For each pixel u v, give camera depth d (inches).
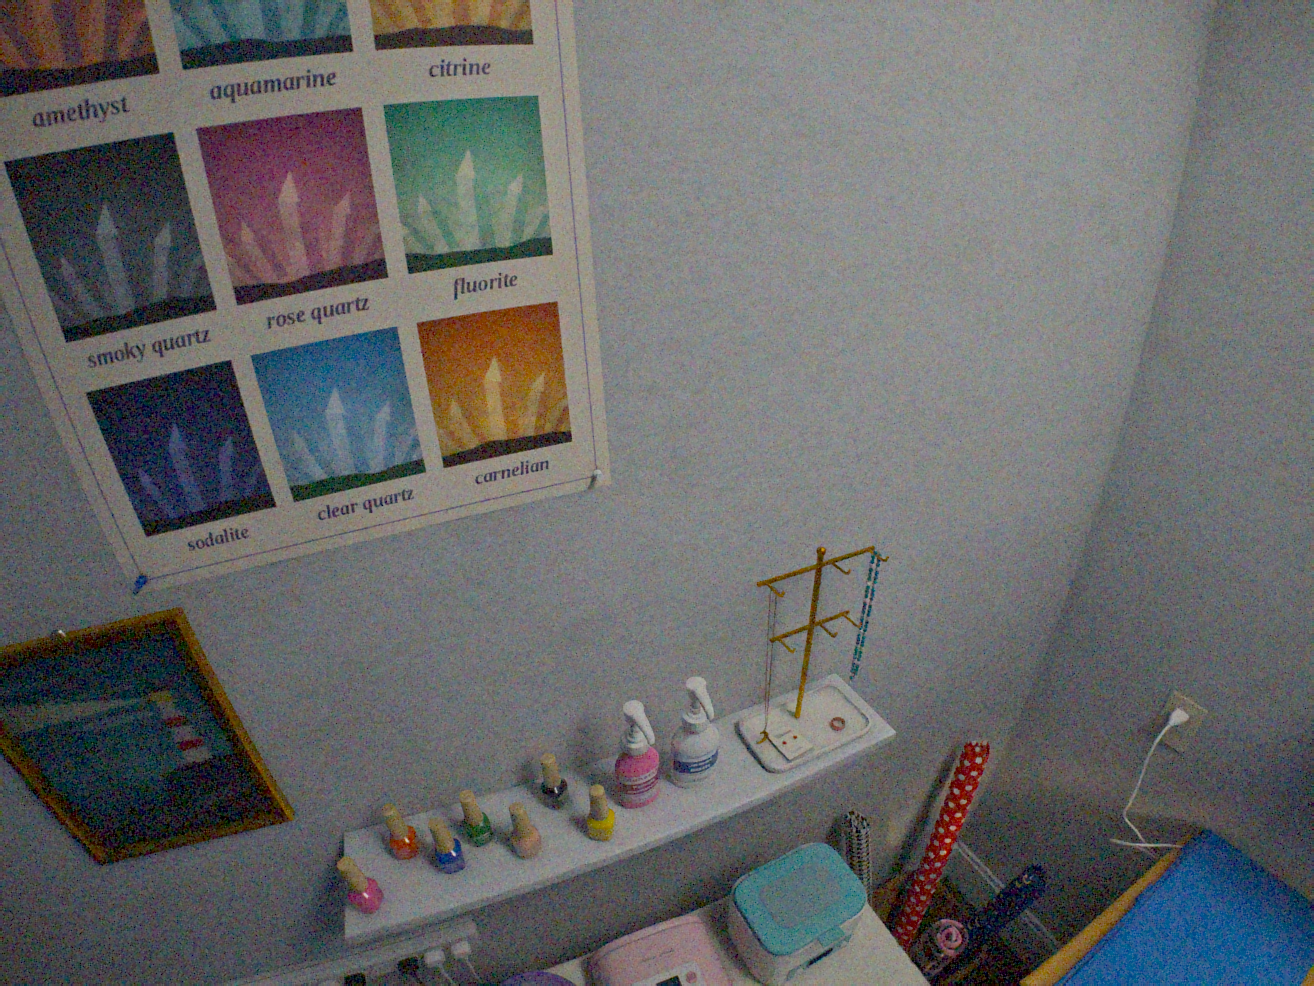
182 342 15.00
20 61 10.70
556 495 21.89
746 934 29.92
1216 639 32.18
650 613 25.98
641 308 20.16
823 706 30.59
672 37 16.53
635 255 19.28
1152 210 28.71
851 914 29.14
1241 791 31.31
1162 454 33.91
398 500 19.66
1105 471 37.72
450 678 23.47
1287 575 27.77
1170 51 24.36
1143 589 36.73
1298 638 27.55
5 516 14.61
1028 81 21.94
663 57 16.72
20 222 12.08
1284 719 28.62
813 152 19.92
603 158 17.52
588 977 31.24
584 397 20.72
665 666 27.71
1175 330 31.42
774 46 17.73
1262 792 30.05
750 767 27.67
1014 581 38.07
